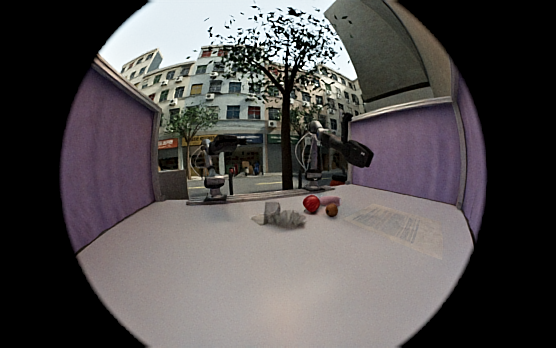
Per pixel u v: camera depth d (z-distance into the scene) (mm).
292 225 412
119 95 152
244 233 362
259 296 141
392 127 603
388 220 319
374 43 1317
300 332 65
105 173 166
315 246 282
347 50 2459
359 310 74
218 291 140
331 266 199
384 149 715
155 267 137
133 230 223
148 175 532
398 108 478
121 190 273
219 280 167
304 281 172
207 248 265
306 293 142
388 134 656
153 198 568
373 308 64
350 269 175
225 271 196
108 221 146
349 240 278
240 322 83
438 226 124
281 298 136
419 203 350
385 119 649
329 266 201
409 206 365
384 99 2073
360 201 581
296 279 180
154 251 185
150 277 102
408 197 479
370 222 345
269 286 165
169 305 68
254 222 442
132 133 341
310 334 59
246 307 115
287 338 57
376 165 803
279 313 105
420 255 99
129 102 244
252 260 240
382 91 2032
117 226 186
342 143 449
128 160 334
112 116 157
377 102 2338
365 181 932
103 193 145
